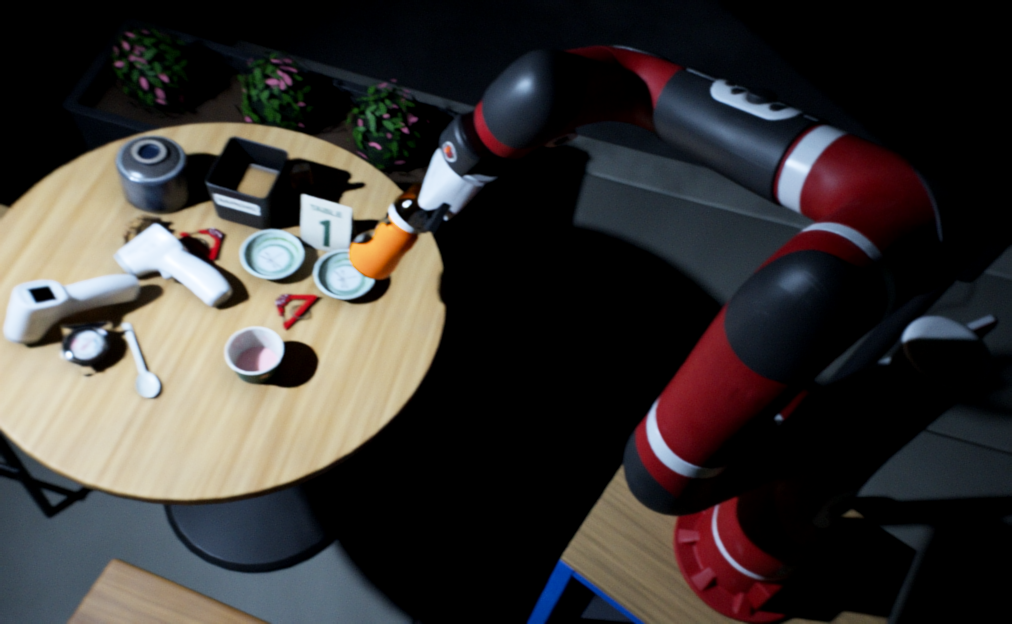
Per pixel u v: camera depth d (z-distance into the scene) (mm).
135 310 1412
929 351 933
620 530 1439
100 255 1457
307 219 1479
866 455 1060
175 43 2193
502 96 1027
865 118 126
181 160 1485
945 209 815
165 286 1441
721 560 1363
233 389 1360
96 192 1521
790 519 1222
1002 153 121
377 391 1386
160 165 1465
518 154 1087
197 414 1332
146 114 2106
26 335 1334
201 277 1414
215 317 1422
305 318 1440
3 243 1448
